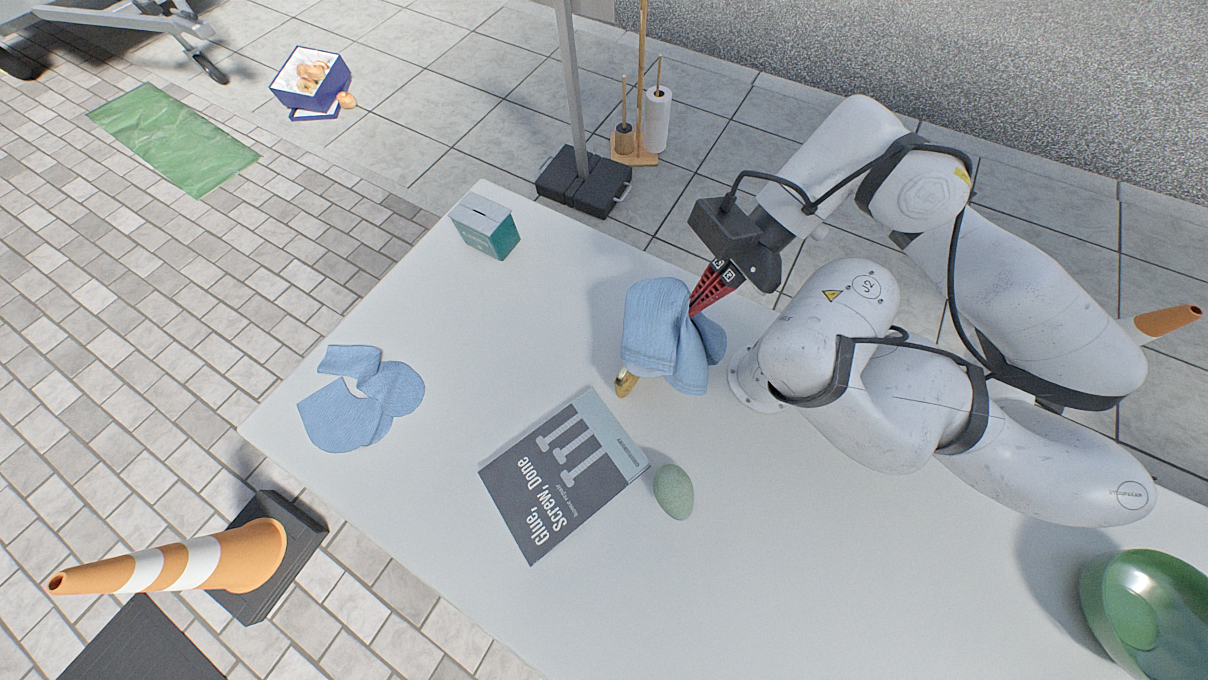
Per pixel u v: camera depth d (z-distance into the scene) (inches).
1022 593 20.57
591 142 78.45
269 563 44.15
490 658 42.52
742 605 20.56
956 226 14.36
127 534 48.55
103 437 53.98
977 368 15.79
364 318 28.60
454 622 43.99
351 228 69.73
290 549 45.43
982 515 22.21
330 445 24.49
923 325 59.17
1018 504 15.34
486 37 95.69
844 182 13.51
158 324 61.74
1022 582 20.78
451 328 28.11
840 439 15.27
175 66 92.62
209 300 63.55
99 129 83.00
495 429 24.86
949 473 23.22
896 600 20.53
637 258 30.53
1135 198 69.34
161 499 50.28
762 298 61.79
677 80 86.79
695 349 20.38
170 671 42.45
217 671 42.37
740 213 15.75
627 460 23.21
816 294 15.29
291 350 59.35
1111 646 18.17
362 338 27.89
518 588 21.07
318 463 24.14
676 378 21.29
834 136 14.45
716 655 19.66
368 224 70.03
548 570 21.41
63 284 65.48
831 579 20.99
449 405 25.61
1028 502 15.06
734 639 19.93
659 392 25.73
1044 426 16.43
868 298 14.59
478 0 103.35
